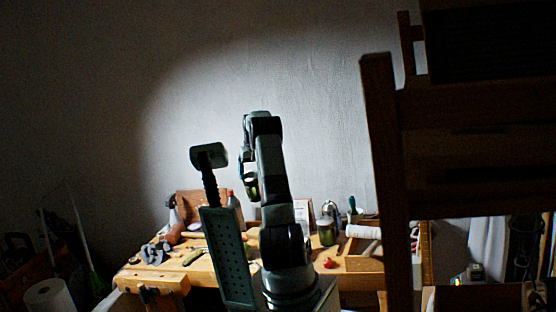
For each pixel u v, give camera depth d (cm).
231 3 203.1
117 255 282.0
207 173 112.5
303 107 210.1
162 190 251.9
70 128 258.7
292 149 219.0
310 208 209.7
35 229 301.1
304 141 215.8
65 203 281.4
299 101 209.7
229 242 116.6
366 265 170.9
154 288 196.9
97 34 230.3
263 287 125.3
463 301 114.5
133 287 202.1
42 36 242.5
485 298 112.0
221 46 211.8
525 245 171.0
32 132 270.3
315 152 215.9
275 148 134.3
